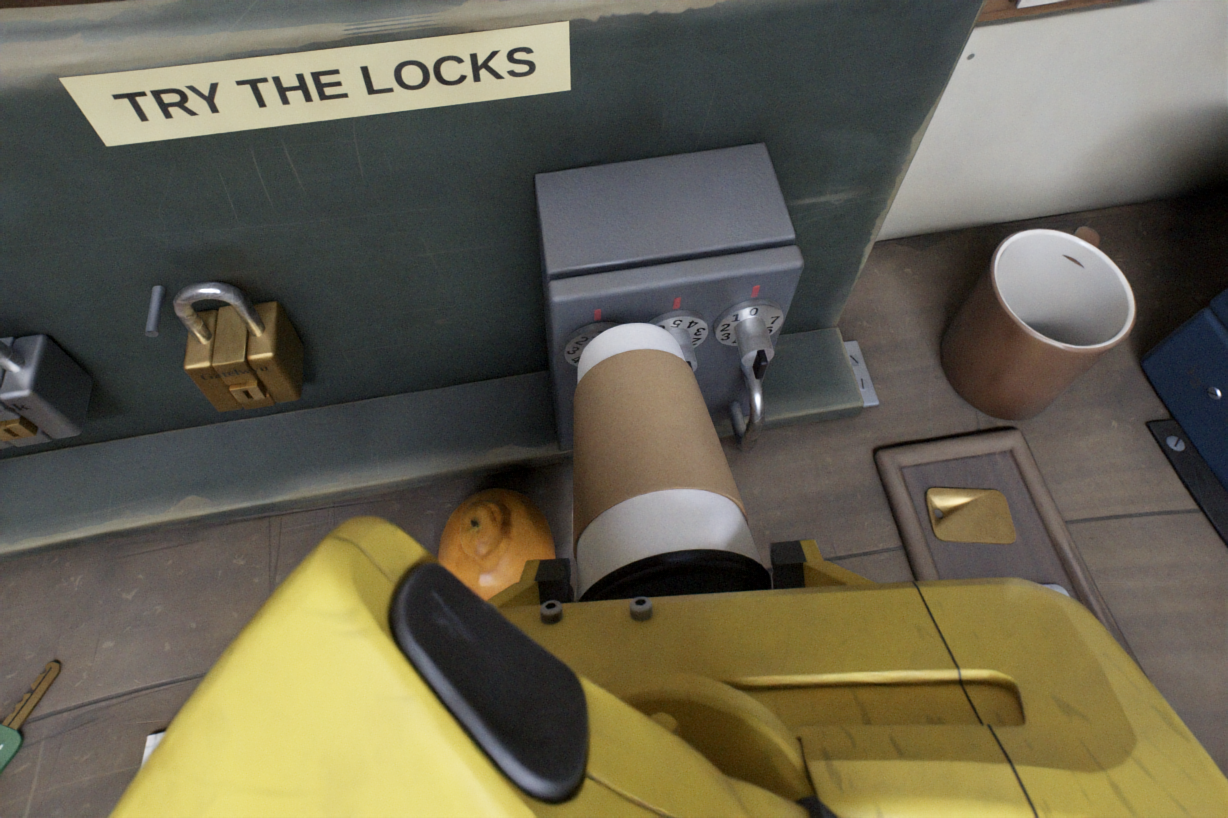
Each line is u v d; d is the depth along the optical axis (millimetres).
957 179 590
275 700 99
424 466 519
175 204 376
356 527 111
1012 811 141
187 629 488
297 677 99
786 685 177
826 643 187
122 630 490
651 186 389
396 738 94
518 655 112
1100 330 509
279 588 107
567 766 97
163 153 351
